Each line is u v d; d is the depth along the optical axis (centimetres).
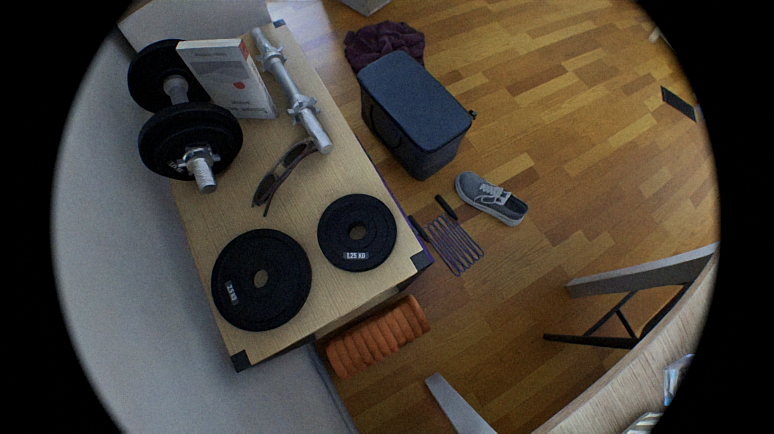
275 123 56.2
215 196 51.7
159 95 49.8
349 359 88.5
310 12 149.8
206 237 49.5
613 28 153.2
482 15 150.7
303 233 49.9
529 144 126.7
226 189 52.1
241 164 53.6
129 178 44.6
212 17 63.6
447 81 136.1
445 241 113.0
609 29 152.6
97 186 35.5
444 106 102.3
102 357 24.5
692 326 34.0
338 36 144.1
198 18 61.8
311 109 52.8
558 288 108.6
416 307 93.2
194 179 49.2
